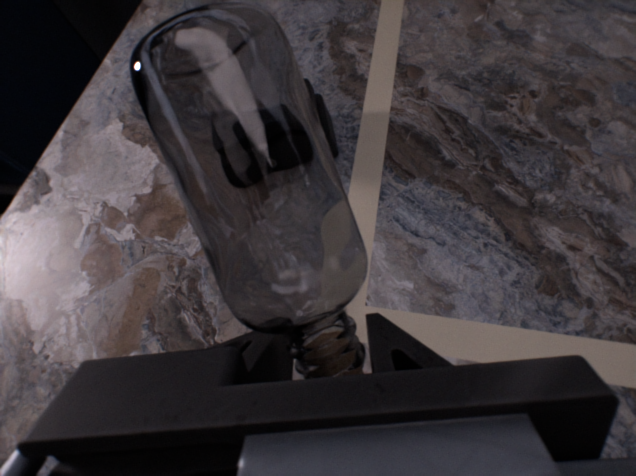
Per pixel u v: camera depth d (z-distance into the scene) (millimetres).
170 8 598
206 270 361
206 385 58
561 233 321
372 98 432
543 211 333
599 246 310
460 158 374
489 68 424
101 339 345
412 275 325
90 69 1140
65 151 477
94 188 438
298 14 533
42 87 999
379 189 372
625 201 325
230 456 57
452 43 453
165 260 375
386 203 363
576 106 380
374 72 451
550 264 310
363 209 364
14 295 385
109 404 57
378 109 422
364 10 512
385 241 345
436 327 301
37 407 325
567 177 345
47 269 394
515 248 321
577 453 53
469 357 287
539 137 370
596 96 382
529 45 430
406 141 395
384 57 461
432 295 314
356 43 482
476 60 433
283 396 54
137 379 61
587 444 52
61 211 429
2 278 398
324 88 453
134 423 53
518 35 441
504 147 371
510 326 293
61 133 496
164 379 60
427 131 396
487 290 309
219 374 60
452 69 433
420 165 378
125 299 361
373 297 322
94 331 350
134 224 403
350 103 434
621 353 272
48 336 356
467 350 290
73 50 1077
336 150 391
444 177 366
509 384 50
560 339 282
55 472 59
